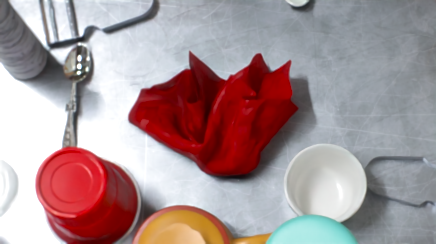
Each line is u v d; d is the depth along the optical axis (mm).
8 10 982
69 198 968
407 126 1106
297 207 1027
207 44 1128
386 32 1131
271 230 1080
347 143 1102
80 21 1134
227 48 1127
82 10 1137
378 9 1137
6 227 1081
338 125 1106
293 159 1035
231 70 1121
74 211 964
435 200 1087
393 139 1103
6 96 1114
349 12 1136
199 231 980
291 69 1121
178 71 1121
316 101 1112
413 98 1113
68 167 974
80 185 970
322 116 1109
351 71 1120
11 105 1112
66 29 1132
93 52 1126
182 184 1091
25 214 1084
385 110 1110
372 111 1110
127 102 1112
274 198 1088
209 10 1137
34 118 1108
